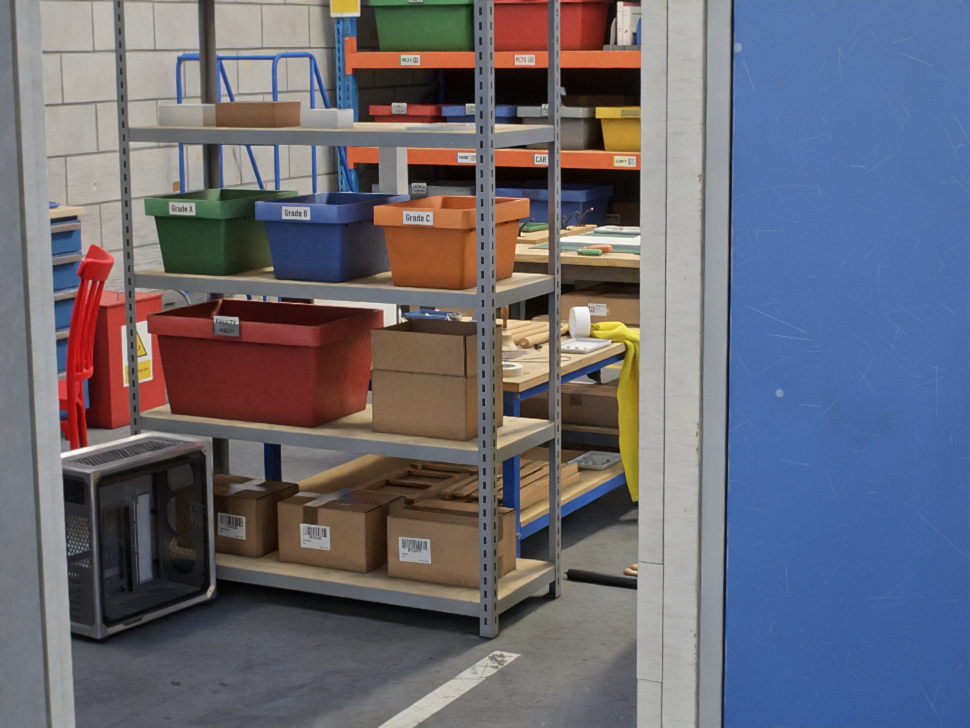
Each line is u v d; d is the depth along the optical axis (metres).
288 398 5.317
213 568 5.395
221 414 5.441
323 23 9.954
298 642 5.061
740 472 1.502
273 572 5.376
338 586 5.277
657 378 2.016
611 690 4.667
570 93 10.706
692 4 1.932
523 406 6.906
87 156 8.284
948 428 1.418
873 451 1.448
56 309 7.545
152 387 8.096
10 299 2.388
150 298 8.029
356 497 5.507
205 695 4.654
